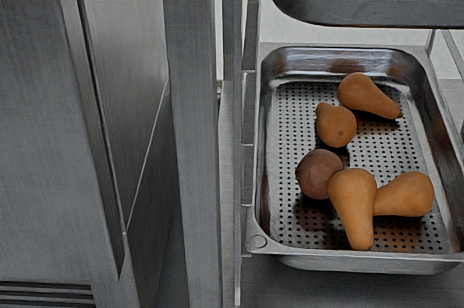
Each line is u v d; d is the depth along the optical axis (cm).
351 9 52.8
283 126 102.9
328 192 81.9
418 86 107.2
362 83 101.7
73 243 61.7
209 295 71.8
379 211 83.2
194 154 57.1
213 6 49.4
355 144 98.8
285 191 90.3
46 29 45.2
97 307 77.8
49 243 62.0
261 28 130.7
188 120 54.5
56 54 46.7
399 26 54.1
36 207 58.5
